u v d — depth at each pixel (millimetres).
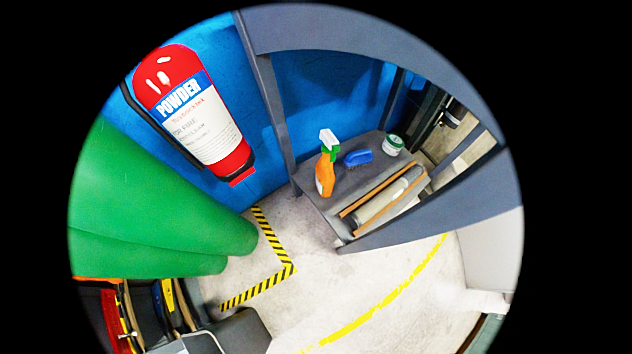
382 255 629
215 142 224
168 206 213
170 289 582
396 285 572
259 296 669
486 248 282
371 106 497
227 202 643
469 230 426
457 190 51
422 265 565
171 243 260
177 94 93
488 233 267
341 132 623
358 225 402
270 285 676
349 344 525
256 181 644
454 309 411
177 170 328
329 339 553
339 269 649
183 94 100
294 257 699
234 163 307
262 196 787
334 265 659
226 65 147
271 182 721
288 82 272
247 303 666
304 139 558
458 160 369
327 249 685
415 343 429
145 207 157
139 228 158
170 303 546
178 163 311
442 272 517
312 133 544
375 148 541
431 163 616
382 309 551
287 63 205
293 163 498
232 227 485
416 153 653
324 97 376
